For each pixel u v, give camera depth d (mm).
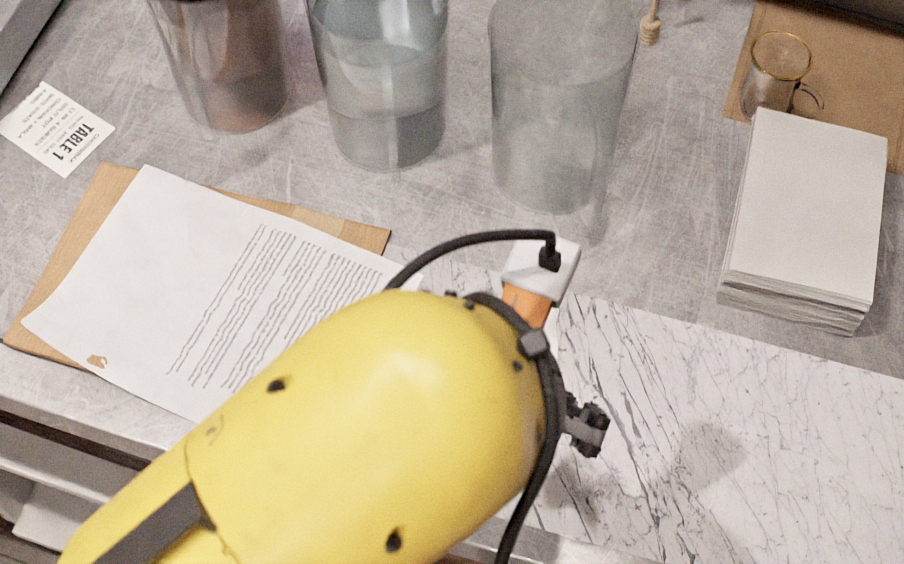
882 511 907
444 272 1016
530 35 1153
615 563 889
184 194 1052
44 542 1688
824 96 1117
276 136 1090
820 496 914
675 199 1056
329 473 408
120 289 1002
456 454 406
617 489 918
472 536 900
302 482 409
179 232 1032
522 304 643
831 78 1129
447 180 1065
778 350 979
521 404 426
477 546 897
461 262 1022
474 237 569
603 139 1089
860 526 901
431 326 413
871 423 945
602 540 897
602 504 912
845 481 920
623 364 972
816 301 951
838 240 962
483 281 1012
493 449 413
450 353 407
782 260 952
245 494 415
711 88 1121
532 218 1045
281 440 415
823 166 1000
